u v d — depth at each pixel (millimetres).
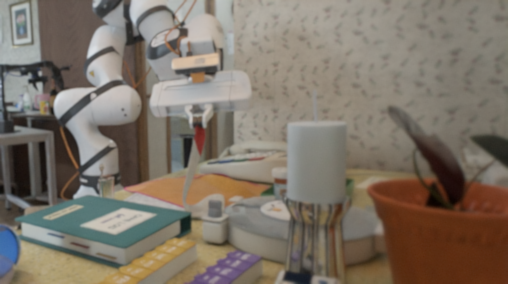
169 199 878
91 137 1195
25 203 3194
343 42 1150
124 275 490
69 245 635
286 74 1255
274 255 563
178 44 902
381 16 1087
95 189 1198
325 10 1168
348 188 838
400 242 433
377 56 1103
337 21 1153
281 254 558
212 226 629
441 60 1021
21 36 4069
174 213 692
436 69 1029
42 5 3559
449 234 391
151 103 860
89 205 760
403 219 418
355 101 1148
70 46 3460
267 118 1307
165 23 1126
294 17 1222
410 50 1057
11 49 4202
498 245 380
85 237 598
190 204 837
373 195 449
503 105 960
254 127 1337
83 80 3434
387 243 458
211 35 836
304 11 1203
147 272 496
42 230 671
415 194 505
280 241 557
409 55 1060
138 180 3303
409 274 433
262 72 1300
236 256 531
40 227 673
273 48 1270
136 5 1142
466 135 1008
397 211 421
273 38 1267
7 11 4171
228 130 4990
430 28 1027
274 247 562
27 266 586
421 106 1057
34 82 3167
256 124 1332
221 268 498
